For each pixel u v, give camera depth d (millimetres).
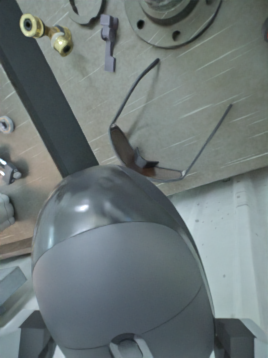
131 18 315
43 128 476
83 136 654
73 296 64
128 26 335
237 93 317
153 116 370
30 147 433
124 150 376
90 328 64
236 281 219
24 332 80
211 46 308
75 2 349
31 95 532
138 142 395
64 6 345
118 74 365
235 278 229
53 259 66
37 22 305
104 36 336
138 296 63
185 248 72
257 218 308
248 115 322
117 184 73
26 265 497
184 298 68
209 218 372
